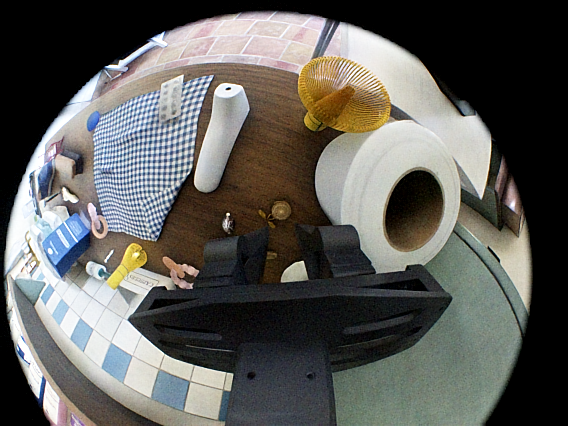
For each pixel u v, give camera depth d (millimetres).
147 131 102
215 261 73
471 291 61
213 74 57
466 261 72
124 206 188
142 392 235
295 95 86
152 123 95
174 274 276
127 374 245
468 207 285
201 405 289
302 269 232
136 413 179
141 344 329
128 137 96
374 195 79
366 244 107
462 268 78
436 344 94
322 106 60
